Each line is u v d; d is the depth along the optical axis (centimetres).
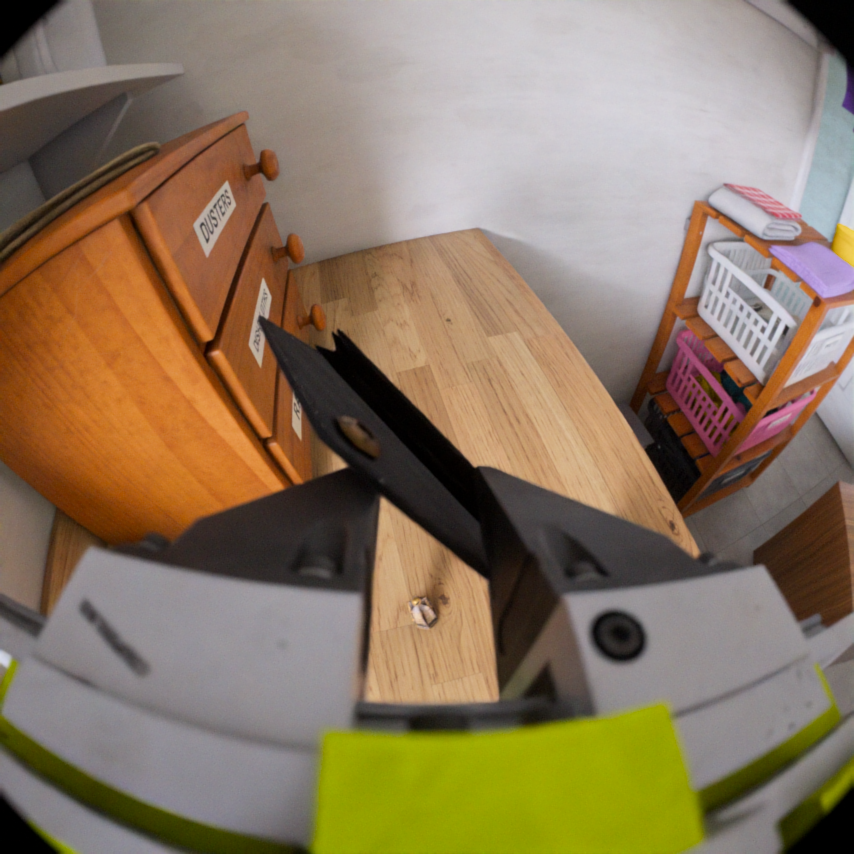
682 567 5.5
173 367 19.9
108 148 37.3
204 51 32.1
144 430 22.9
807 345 50.2
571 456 37.0
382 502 36.3
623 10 34.2
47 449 21.5
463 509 13.0
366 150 52.8
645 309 94.2
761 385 69.6
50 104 12.1
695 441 97.1
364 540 6.3
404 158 55.2
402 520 35.0
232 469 28.2
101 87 16.7
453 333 49.5
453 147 55.1
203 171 20.3
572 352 45.5
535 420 40.1
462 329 49.8
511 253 74.3
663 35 37.3
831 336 54.9
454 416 41.5
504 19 37.3
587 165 60.6
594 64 43.9
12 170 21.1
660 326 96.5
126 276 14.9
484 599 29.9
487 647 27.5
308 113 45.5
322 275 62.6
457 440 39.6
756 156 57.9
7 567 20.3
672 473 113.7
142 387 20.3
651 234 75.3
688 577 5.2
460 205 64.1
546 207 67.1
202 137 19.2
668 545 6.3
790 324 55.1
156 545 5.1
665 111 51.0
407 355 47.9
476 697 25.1
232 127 25.5
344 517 7.1
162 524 32.5
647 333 101.9
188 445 25.1
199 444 25.3
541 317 50.0
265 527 6.3
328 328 53.1
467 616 29.2
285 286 42.9
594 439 37.9
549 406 41.0
